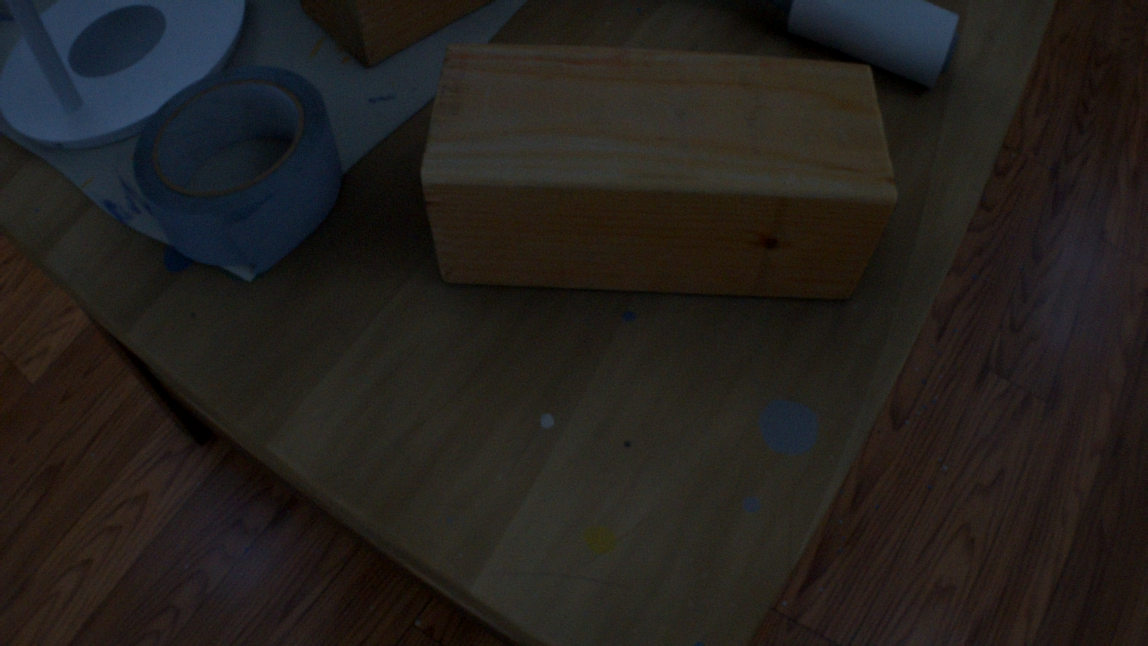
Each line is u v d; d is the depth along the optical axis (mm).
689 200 383
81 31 552
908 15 501
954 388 1373
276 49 555
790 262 418
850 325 440
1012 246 1529
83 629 1155
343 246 468
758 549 379
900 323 440
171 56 531
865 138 390
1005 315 1448
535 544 381
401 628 1180
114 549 1228
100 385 1382
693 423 412
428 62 542
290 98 465
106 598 1185
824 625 1174
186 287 455
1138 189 1613
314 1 544
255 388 422
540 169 379
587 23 563
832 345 434
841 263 416
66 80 488
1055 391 1365
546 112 397
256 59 550
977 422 1339
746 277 431
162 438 1332
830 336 437
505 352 433
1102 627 1140
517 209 395
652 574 374
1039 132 1692
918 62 507
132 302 450
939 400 1362
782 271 425
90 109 509
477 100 401
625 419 414
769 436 408
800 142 388
